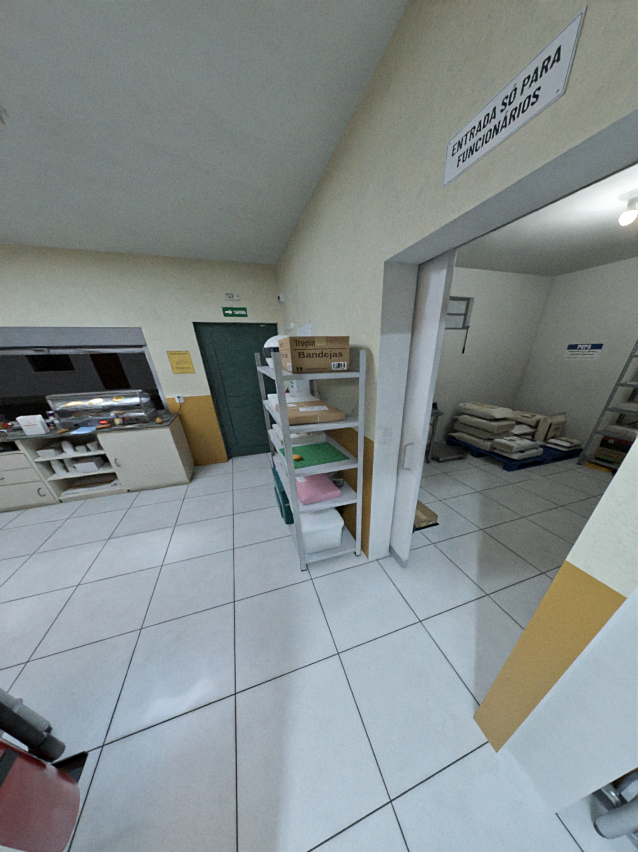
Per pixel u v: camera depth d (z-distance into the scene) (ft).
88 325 7.701
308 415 4.136
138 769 2.879
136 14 2.199
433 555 5.774
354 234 3.650
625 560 1.530
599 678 1.935
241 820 2.550
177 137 3.452
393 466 4.687
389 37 2.400
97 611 4.674
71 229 5.874
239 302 8.666
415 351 3.719
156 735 3.133
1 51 2.442
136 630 4.336
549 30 1.401
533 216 5.750
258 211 5.299
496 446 9.890
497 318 10.717
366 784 2.746
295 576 5.312
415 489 4.442
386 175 2.810
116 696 3.501
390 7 2.190
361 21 2.279
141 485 8.571
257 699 3.439
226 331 9.235
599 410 10.175
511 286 10.272
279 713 3.301
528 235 6.723
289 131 3.397
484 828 2.479
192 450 10.318
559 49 1.374
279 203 5.032
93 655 3.987
